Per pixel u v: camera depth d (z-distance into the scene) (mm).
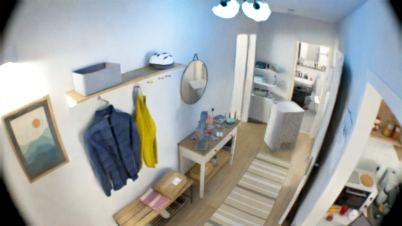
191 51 2149
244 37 3869
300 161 3198
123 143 1482
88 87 1010
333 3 1219
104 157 1317
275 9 2971
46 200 973
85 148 1201
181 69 2088
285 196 2475
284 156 3360
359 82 979
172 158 2366
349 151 927
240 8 2897
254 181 2806
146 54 1622
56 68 964
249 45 3905
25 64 749
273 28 3631
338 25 2520
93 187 1407
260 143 3762
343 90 1568
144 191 2035
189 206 2364
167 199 1918
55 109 1020
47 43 852
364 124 831
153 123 1701
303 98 5134
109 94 1384
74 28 991
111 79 1150
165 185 1982
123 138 1473
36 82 852
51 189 1025
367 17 782
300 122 3250
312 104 5246
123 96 1530
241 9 2936
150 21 1541
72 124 1163
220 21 2492
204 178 2576
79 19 999
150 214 1731
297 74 5244
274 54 3820
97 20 1123
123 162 1543
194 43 2154
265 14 1225
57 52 938
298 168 3027
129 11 1327
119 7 1237
